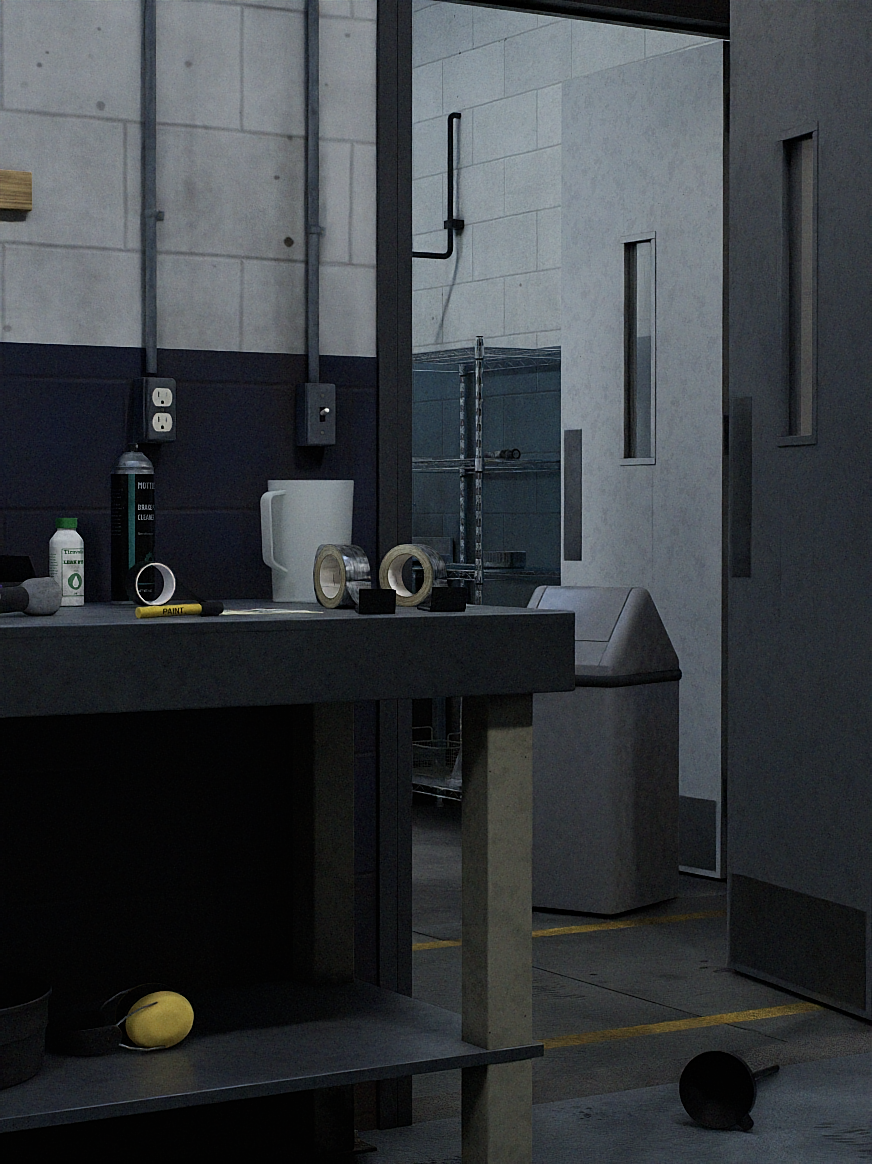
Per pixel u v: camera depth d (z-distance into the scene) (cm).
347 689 314.5
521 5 610.2
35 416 361.4
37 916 363.4
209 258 376.1
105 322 367.1
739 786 526.9
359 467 391.3
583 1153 380.8
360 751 392.6
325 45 386.1
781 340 506.9
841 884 486.2
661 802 621.2
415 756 811.4
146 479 354.8
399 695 318.7
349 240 389.3
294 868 381.1
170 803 374.7
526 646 329.2
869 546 474.9
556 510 780.8
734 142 526.2
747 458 521.7
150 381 365.5
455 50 831.4
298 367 384.9
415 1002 364.1
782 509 507.7
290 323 384.0
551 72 779.8
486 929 331.4
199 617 310.5
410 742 396.4
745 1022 479.6
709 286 663.1
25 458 360.8
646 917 605.7
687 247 671.0
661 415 682.0
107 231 366.9
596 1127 397.1
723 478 660.1
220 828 379.4
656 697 618.1
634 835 609.6
